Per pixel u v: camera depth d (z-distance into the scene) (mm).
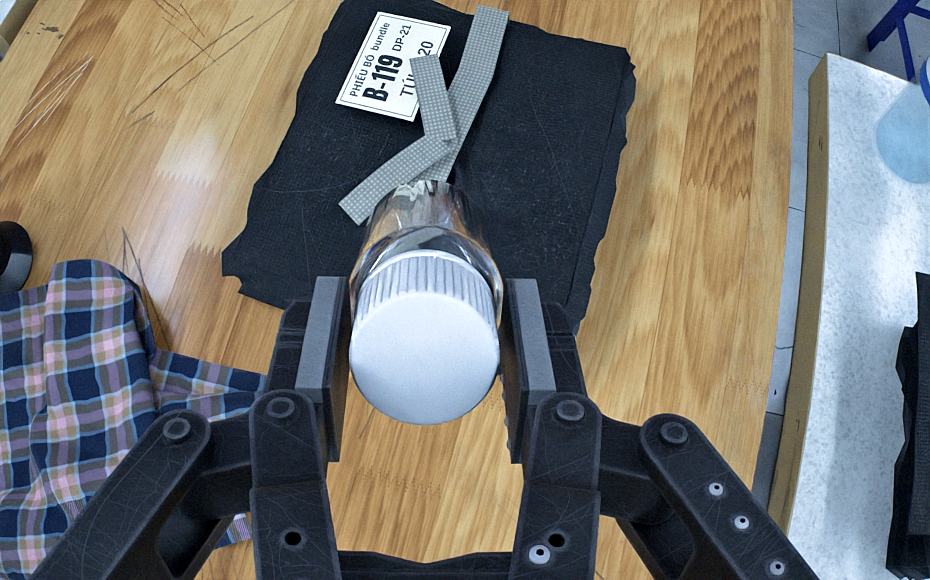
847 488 383
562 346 148
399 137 431
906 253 435
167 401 400
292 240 403
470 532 386
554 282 389
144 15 523
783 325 1195
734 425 401
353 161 422
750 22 503
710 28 501
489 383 142
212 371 420
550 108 430
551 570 94
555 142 418
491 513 389
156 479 109
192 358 423
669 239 443
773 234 442
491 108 434
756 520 106
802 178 1294
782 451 424
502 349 165
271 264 399
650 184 457
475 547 383
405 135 431
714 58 491
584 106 426
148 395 398
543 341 143
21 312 434
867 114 474
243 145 475
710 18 504
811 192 483
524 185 413
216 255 448
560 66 440
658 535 126
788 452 413
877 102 478
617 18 504
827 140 467
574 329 404
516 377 139
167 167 472
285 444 118
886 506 377
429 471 399
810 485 386
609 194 409
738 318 424
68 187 470
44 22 529
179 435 116
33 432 385
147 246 451
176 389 416
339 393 145
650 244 442
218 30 512
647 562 124
